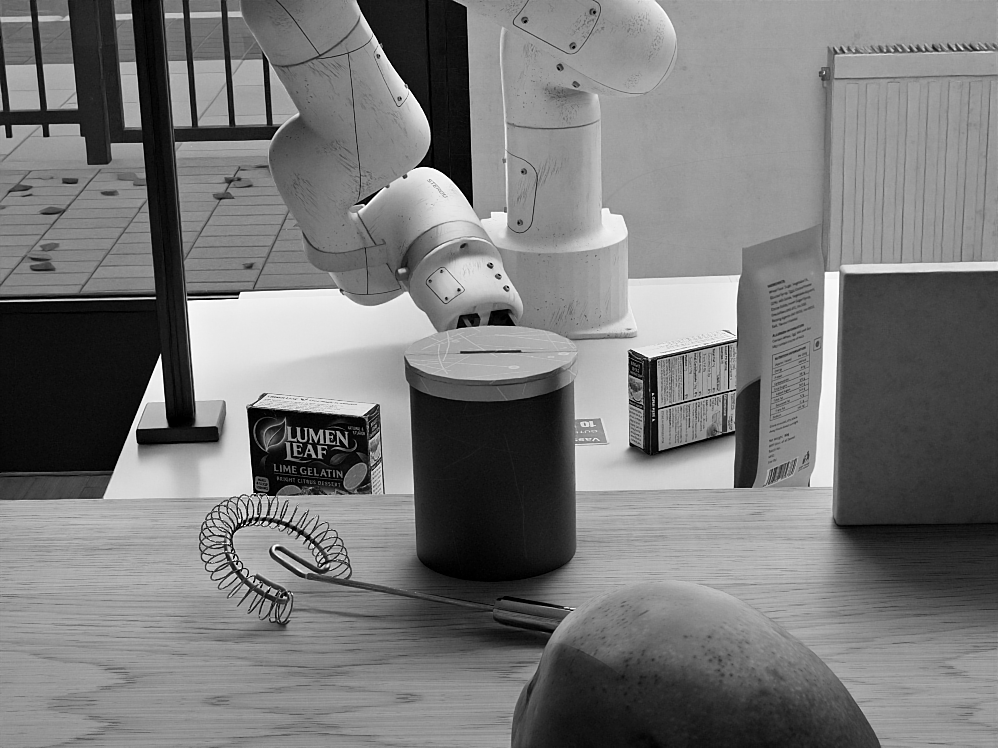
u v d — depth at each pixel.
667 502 1.130
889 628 0.976
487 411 1.008
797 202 3.505
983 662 0.941
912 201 3.398
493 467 1.018
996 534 1.077
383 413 1.550
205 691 0.934
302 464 1.360
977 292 1.048
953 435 1.073
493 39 3.424
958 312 1.051
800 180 3.492
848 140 3.367
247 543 1.092
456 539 1.036
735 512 1.114
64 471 3.694
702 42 3.419
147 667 0.959
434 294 1.571
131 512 1.136
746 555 1.060
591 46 1.539
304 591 1.033
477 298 1.561
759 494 1.137
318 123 1.552
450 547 1.039
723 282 1.862
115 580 1.052
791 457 1.327
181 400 1.516
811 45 3.417
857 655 0.951
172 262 1.476
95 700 0.929
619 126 3.468
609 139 3.476
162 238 1.475
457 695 0.924
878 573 1.035
